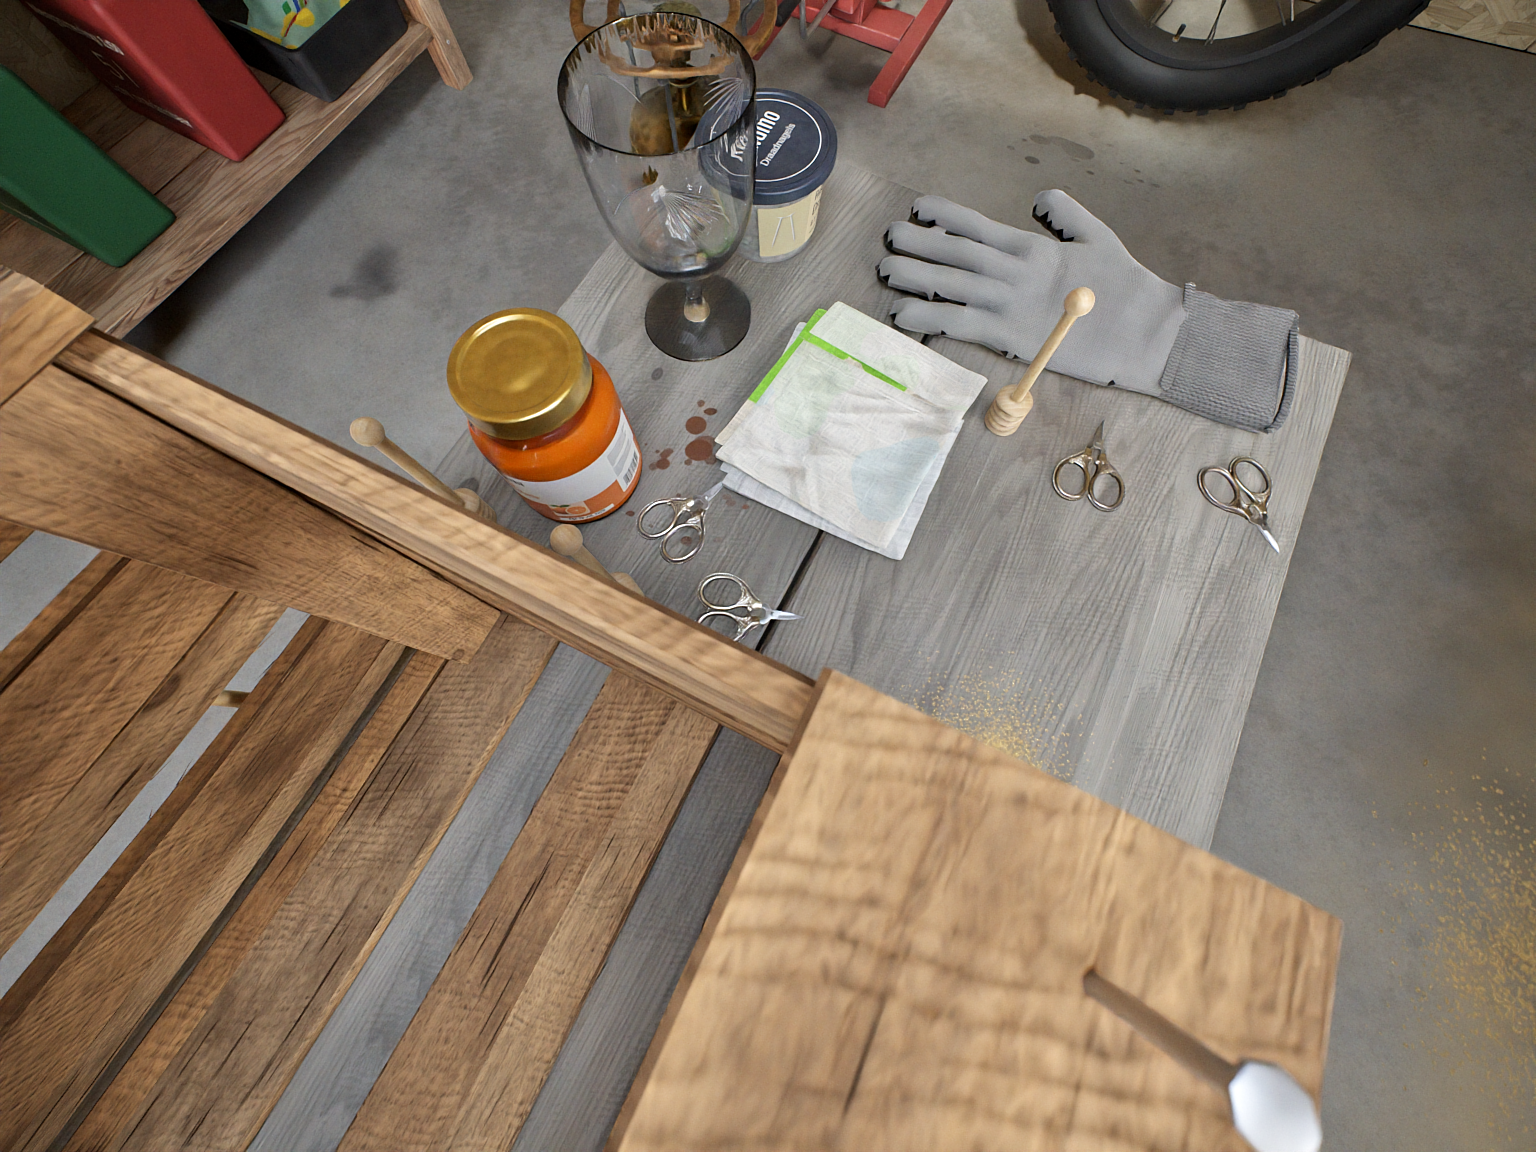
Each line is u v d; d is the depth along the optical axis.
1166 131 1.301
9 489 0.135
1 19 1.081
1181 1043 0.053
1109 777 0.318
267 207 1.255
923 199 0.422
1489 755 0.905
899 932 0.070
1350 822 0.877
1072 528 0.362
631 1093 0.067
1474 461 1.052
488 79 1.369
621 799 0.308
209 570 0.179
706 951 0.070
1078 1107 0.065
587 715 0.321
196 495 0.167
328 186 1.272
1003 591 0.351
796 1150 0.064
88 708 0.200
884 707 0.078
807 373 0.387
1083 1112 0.065
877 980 0.069
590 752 0.315
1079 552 0.358
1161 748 0.323
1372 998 0.813
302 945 0.289
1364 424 1.077
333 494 0.109
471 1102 0.270
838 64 1.377
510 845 0.311
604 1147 0.265
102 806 0.218
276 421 0.108
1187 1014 0.068
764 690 0.093
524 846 0.301
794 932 0.070
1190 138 1.294
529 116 1.333
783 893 0.072
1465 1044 0.799
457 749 0.316
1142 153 1.283
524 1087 0.271
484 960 0.286
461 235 1.231
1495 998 0.814
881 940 0.070
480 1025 0.278
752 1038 0.067
